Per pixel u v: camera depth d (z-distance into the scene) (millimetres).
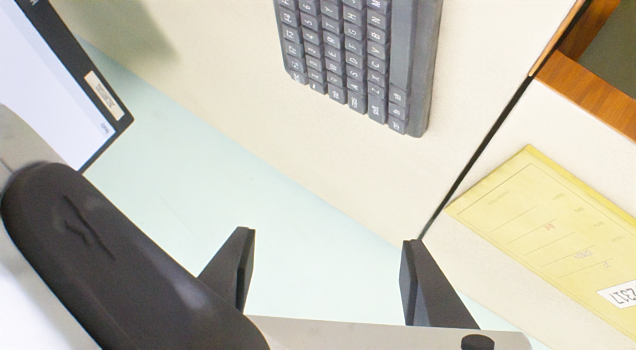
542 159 714
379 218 1081
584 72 638
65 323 66
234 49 888
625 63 1279
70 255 73
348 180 1027
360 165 965
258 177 1161
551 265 887
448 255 1055
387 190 984
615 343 998
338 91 772
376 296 1138
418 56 664
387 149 886
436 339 172
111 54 1139
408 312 241
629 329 919
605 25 1294
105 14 1020
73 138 837
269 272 1123
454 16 618
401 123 764
